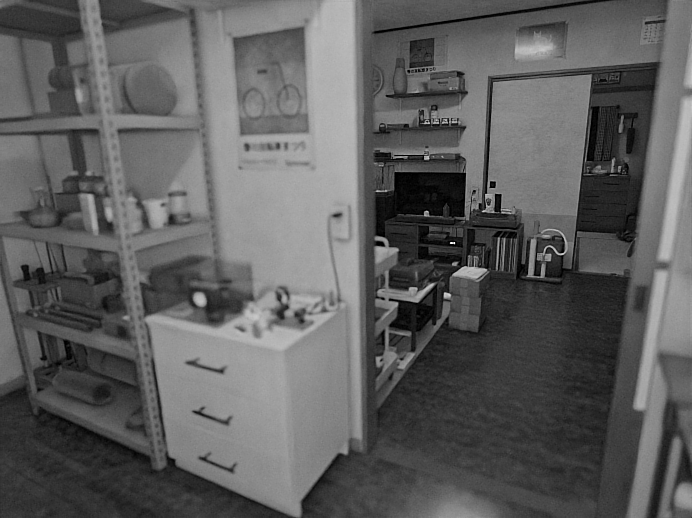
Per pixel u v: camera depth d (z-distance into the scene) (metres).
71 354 2.601
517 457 1.806
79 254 2.472
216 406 1.560
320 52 1.523
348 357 1.775
